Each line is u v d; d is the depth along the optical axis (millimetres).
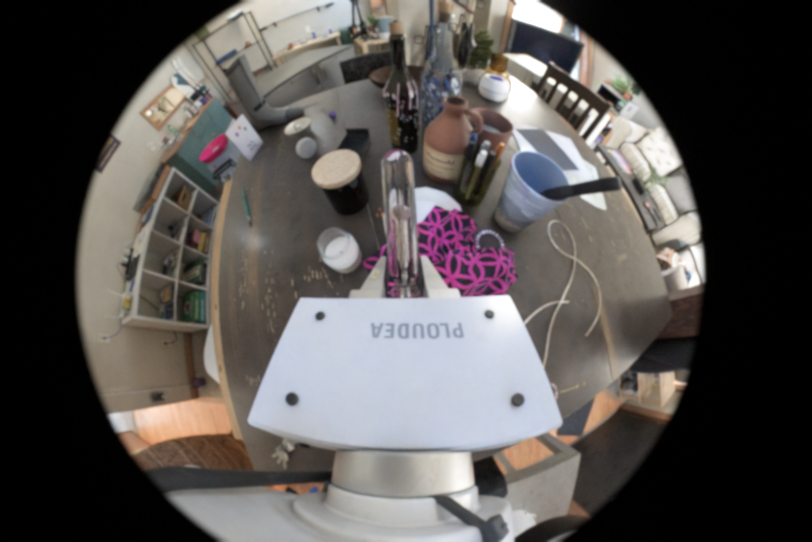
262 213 464
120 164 593
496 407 62
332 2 1065
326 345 92
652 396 582
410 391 72
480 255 297
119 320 650
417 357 84
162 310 1056
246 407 333
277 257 419
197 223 1453
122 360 589
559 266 346
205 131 1358
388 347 90
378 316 105
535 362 74
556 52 911
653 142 728
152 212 887
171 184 1166
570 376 283
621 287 307
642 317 273
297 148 453
